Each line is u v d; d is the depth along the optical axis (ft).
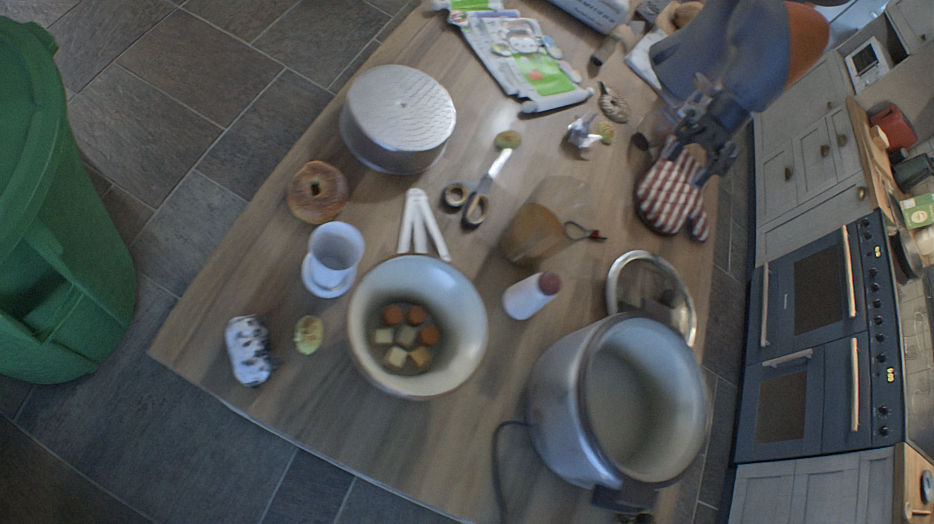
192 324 1.930
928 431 4.230
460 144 2.902
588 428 1.903
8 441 3.287
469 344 2.177
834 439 4.823
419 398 1.888
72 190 2.487
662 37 4.468
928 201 5.529
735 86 2.280
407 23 3.147
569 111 3.436
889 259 5.238
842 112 7.372
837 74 7.850
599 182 3.264
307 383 2.042
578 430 1.936
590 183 3.224
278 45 6.226
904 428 4.014
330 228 2.054
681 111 4.028
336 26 6.766
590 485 2.117
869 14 12.790
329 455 1.960
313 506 4.325
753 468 5.812
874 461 4.212
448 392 1.942
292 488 4.315
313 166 2.374
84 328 3.261
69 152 2.418
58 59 4.803
